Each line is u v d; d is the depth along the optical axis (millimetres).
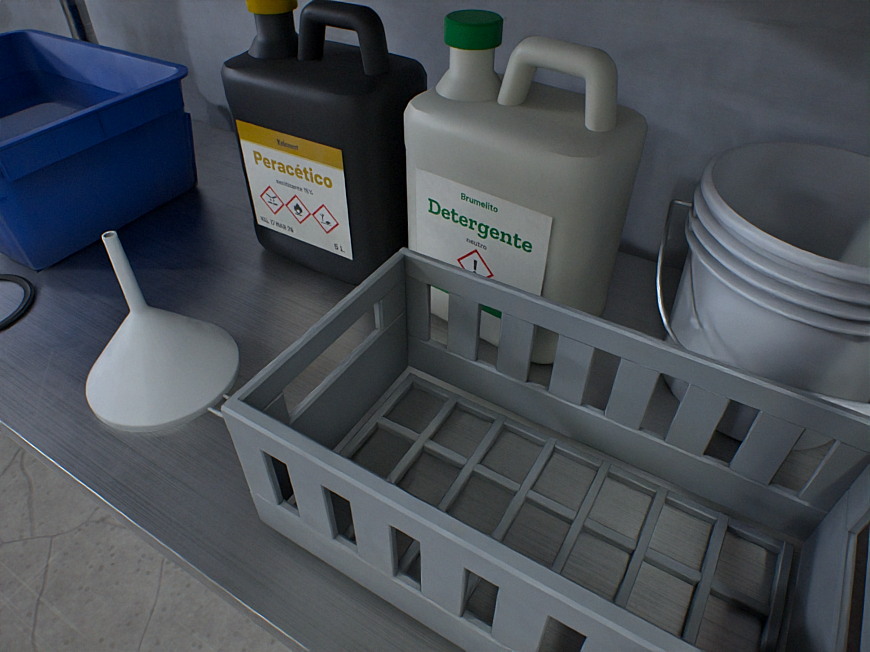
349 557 386
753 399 383
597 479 471
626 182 496
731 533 445
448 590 335
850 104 542
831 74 536
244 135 613
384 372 521
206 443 508
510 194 480
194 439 511
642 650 260
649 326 623
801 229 552
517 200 479
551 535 446
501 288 445
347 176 572
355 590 414
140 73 789
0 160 583
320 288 668
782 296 403
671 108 629
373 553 363
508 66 478
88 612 592
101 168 696
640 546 428
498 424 512
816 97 553
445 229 547
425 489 475
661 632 260
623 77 637
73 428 518
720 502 450
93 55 824
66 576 620
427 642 388
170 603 601
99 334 610
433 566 327
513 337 468
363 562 378
